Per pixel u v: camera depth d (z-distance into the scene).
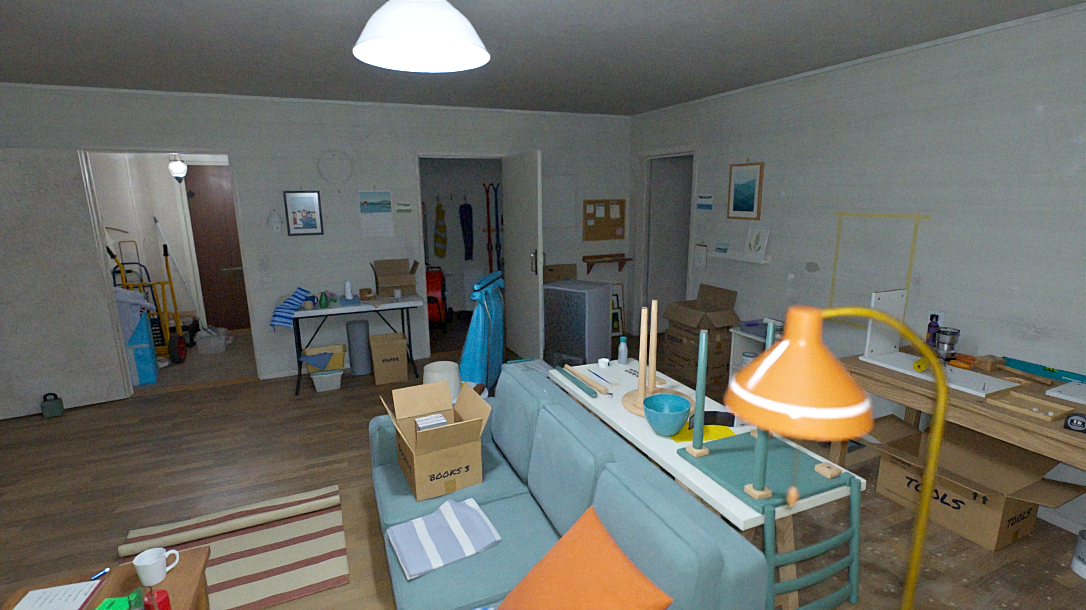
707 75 3.760
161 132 4.162
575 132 5.545
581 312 4.456
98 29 2.577
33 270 3.919
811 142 3.711
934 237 3.023
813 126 3.684
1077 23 2.380
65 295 4.042
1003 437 2.189
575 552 1.462
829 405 0.735
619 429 2.093
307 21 2.492
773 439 1.909
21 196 3.813
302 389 4.549
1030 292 2.633
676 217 5.959
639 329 6.143
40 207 3.878
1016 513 2.450
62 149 3.885
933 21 2.593
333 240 4.819
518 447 2.267
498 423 2.486
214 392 4.501
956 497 2.550
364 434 3.686
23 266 3.886
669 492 1.576
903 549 2.454
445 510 1.980
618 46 2.981
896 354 2.866
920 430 3.199
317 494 2.879
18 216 3.824
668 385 2.509
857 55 3.240
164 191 5.890
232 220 6.295
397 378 4.694
